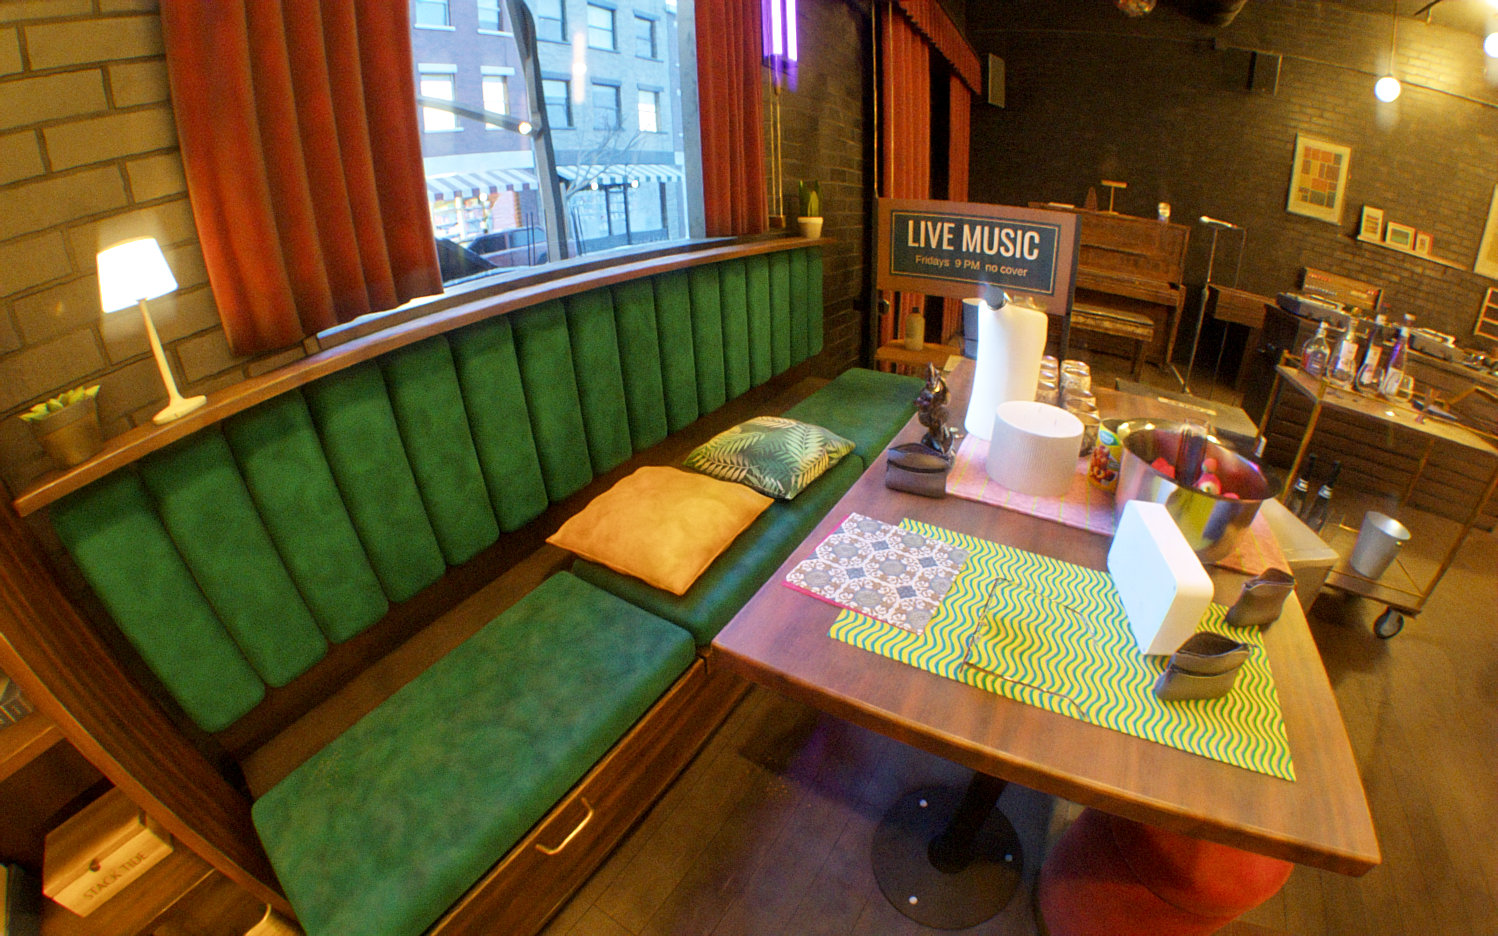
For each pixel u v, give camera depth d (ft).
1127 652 1.563
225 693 2.038
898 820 3.368
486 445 3.449
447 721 2.492
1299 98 8.212
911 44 7.715
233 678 2.080
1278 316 7.406
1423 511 5.947
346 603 2.702
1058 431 2.366
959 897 2.795
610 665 2.901
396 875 1.705
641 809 3.239
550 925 2.714
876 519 2.393
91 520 1.371
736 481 4.512
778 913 2.846
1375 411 3.322
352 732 2.348
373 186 2.260
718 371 5.624
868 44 7.384
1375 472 6.407
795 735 4.128
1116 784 1.159
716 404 5.745
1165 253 11.854
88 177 1.154
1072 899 2.208
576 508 4.675
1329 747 1.049
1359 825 0.816
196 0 1.133
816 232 6.608
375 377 2.614
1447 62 5.130
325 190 2.032
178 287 1.706
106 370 1.481
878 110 8.324
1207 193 11.074
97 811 1.316
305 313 2.162
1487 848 1.658
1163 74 10.148
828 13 6.104
